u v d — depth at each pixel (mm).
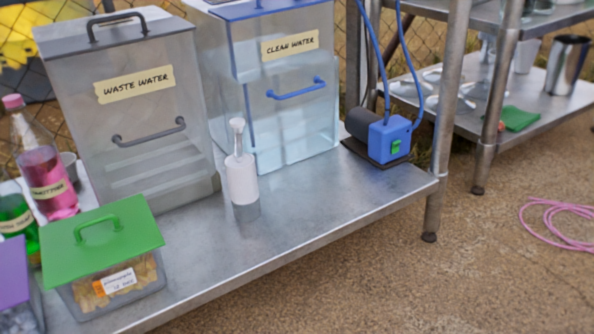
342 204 921
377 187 964
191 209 941
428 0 1281
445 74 864
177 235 872
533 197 1215
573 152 1390
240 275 775
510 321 888
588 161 1343
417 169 1012
